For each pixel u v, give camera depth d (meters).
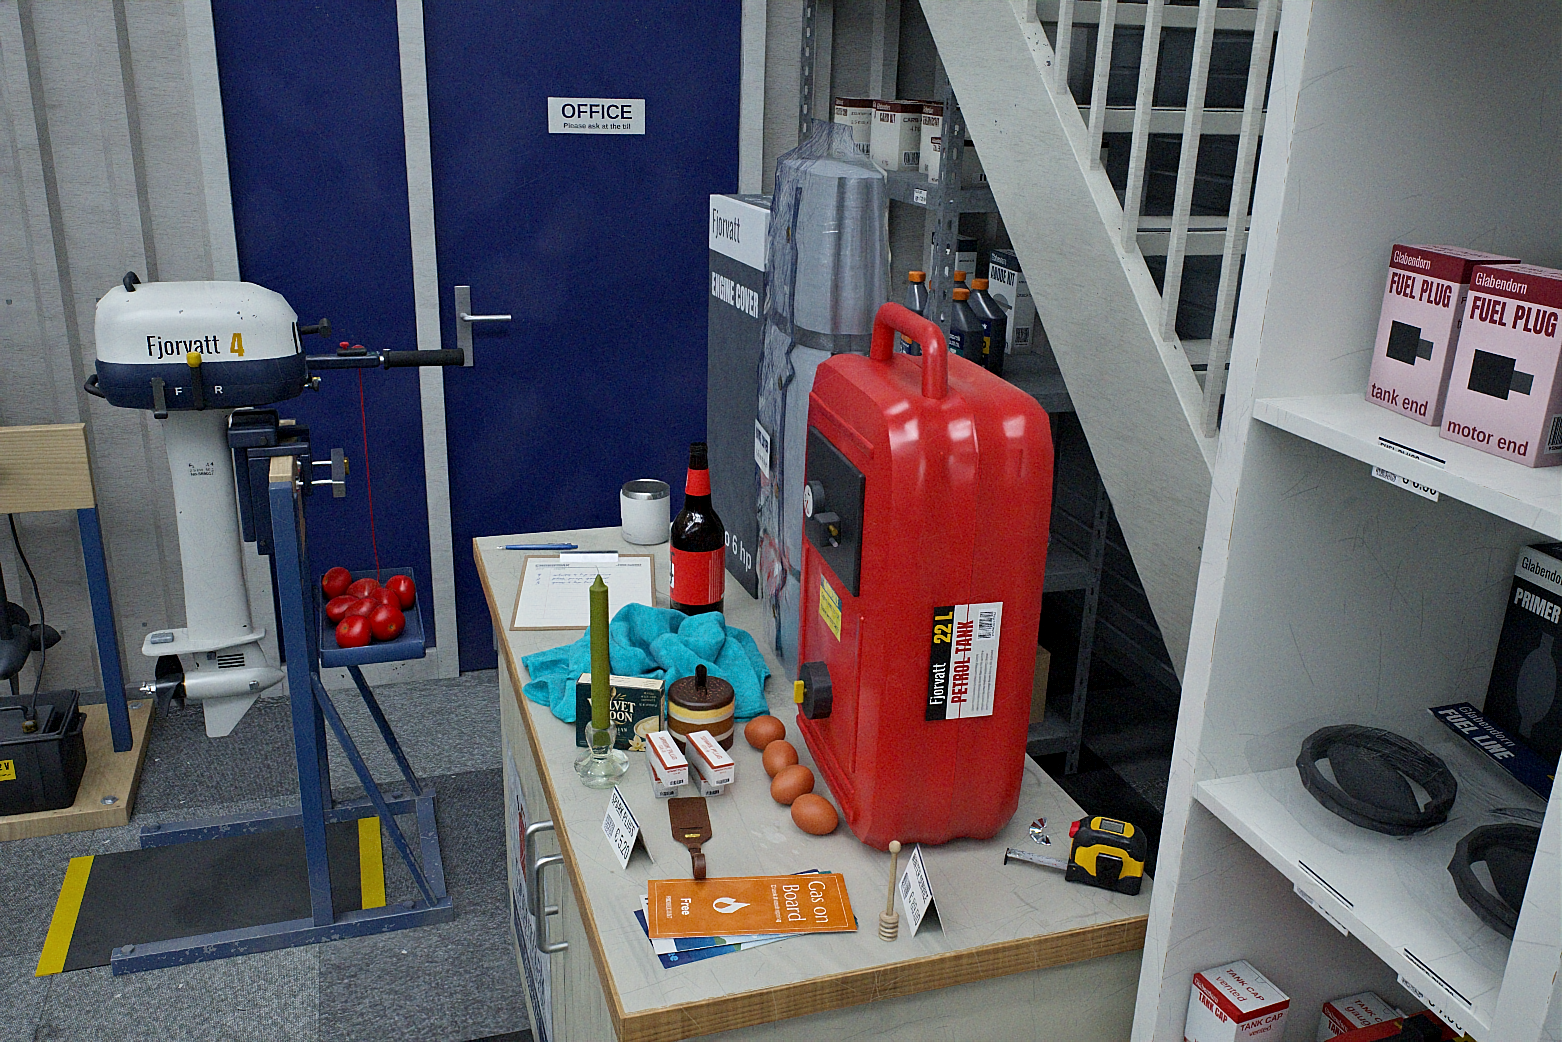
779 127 3.721
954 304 3.037
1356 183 1.069
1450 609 1.259
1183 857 1.257
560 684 1.788
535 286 3.634
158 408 2.415
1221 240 2.252
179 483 2.570
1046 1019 1.406
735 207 2.070
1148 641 3.920
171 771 3.361
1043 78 2.260
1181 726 1.239
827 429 1.479
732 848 1.480
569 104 3.503
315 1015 2.533
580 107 3.514
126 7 3.142
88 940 2.716
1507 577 1.269
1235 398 1.126
